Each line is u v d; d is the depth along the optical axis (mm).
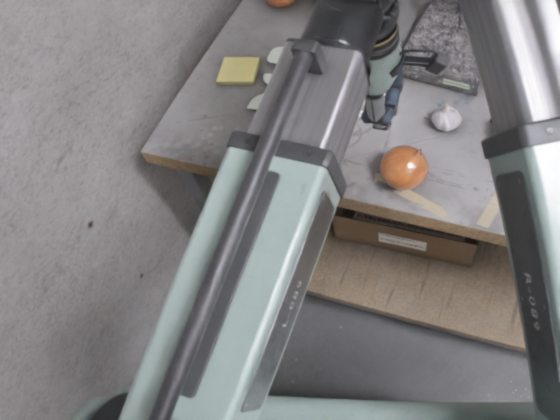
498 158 386
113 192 1209
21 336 1041
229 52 1189
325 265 1609
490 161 405
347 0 505
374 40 509
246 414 426
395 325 1702
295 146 446
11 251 963
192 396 402
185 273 437
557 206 329
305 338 1728
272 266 422
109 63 1072
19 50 852
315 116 461
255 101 1090
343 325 1730
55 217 1053
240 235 410
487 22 358
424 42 1059
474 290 1495
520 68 338
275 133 425
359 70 480
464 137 977
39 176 982
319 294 1572
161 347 422
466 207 904
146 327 1509
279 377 1675
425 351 1644
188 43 1315
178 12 1237
